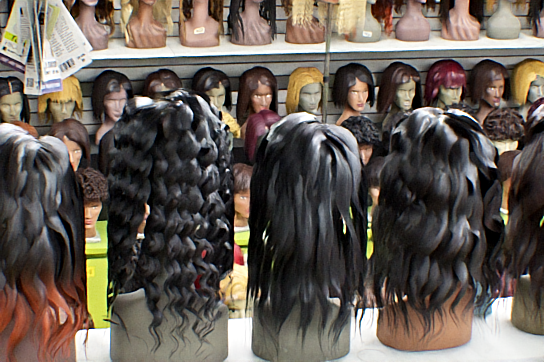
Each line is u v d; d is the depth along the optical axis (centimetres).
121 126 259.4
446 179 266.9
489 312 302.0
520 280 293.2
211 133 257.0
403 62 766.9
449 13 746.6
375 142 710.7
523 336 291.5
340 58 756.9
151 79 712.3
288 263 265.6
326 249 262.4
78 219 256.5
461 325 284.6
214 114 260.8
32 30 170.6
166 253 256.6
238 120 732.3
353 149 265.2
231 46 713.1
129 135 255.2
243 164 677.9
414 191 269.1
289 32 722.7
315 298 267.8
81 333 285.5
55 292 253.0
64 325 258.5
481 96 755.8
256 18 716.0
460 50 773.1
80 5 692.7
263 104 723.3
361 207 272.3
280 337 274.3
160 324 266.6
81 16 693.9
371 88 744.8
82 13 693.1
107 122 716.6
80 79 724.4
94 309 666.7
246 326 277.9
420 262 272.9
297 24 721.3
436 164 267.2
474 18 750.3
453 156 267.9
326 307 269.4
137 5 711.2
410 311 280.6
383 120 775.3
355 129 706.2
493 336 291.1
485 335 291.4
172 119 253.6
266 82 721.2
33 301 253.5
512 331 293.7
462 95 763.6
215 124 257.8
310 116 269.1
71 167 256.2
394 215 273.2
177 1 723.8
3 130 253.0
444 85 749.5
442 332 283.1
